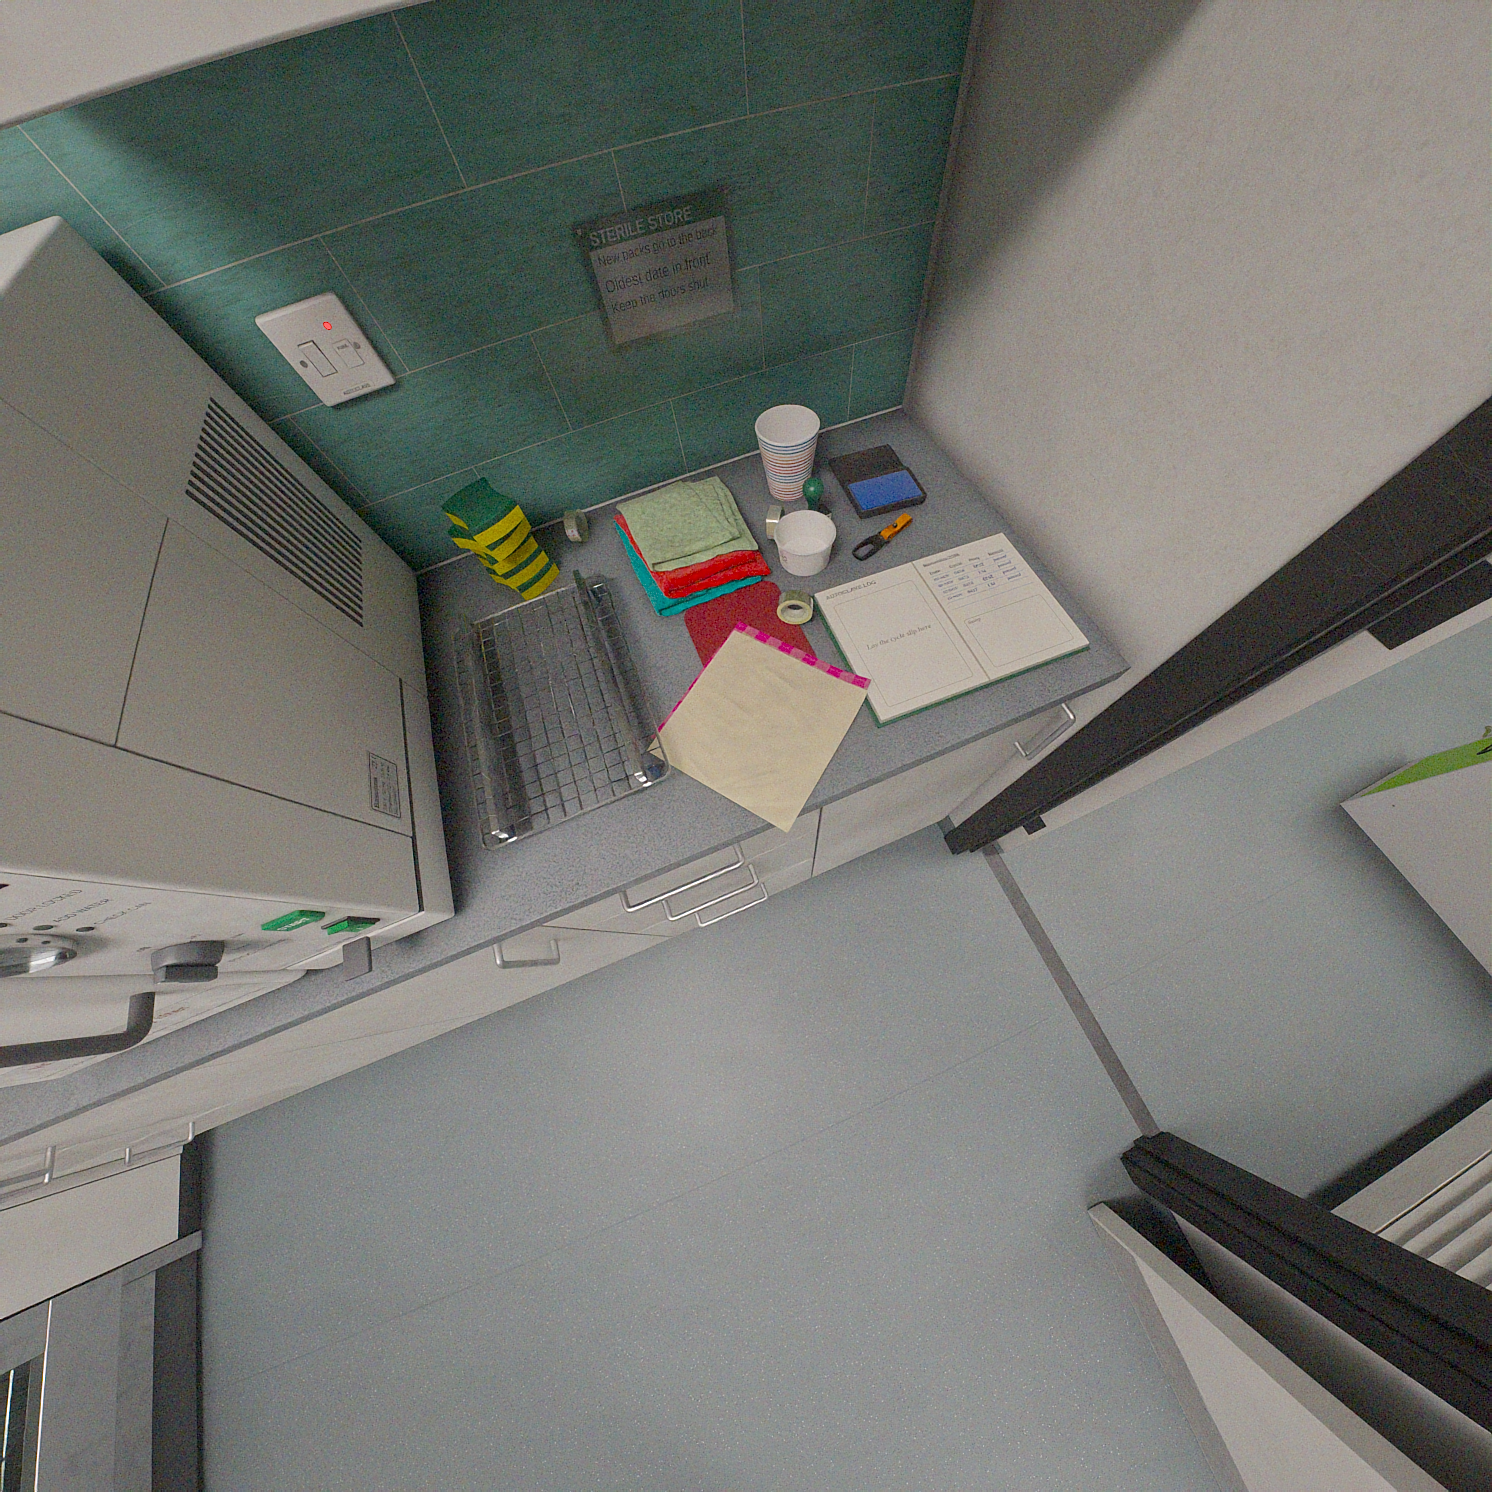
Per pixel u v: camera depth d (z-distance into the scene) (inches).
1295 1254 27.09
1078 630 22.95
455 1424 37.96
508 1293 41.54
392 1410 38.45
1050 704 22.41
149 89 11.81
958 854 54.92
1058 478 22.97
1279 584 15.69
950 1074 46.56
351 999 19.28
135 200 13.24
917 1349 38.50
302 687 15.87
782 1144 45.15
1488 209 9.29
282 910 12.99
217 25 6.68
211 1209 45.02
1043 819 44.41
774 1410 37.47
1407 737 56.75
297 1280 42.46
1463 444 10.77
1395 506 12.32
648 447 27.22
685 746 22.23
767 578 25.97
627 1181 44.63
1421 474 11.63
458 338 19.61
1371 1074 43.68
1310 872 51.44
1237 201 12.98
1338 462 13.34
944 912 52.62
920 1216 42.22
